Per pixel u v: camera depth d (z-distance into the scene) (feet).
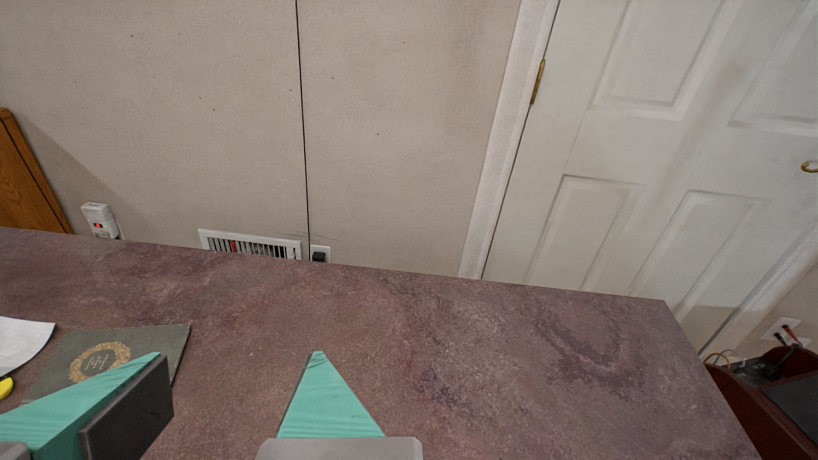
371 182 3.872
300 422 0.285
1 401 1.886
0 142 3.656
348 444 0.244
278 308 2.473
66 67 3.470
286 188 4.004
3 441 0.246
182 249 2.821
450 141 3.546
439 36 3.050
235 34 3.179
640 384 2.260
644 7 2.838
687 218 3.808
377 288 2.681
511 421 2.022
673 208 3.751
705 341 4.762
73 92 3.602
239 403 1.976
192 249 2.830
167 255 2.760
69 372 1.976
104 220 4.298
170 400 0.397
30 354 2.078
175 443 1.805
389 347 2.314
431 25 3.011
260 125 3.624
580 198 3.786
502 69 3.149
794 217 3.690
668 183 3.606
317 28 3.097
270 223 4.290
